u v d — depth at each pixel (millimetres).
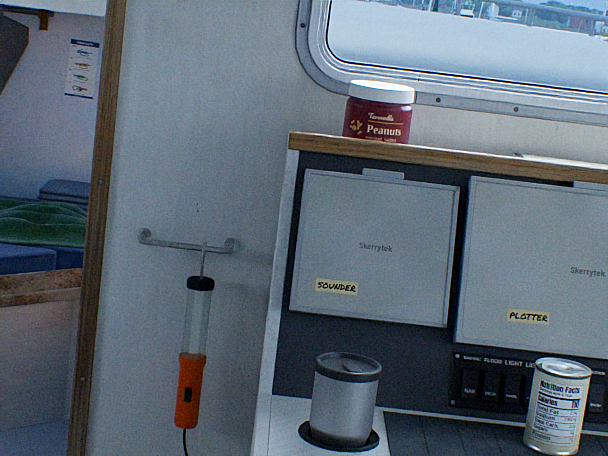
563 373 1722
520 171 1884
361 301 1833
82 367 2117
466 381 1838
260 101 2040
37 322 3923
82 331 2105
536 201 1865
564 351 1835
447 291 1839
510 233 1857
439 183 1888
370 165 1887
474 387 1837
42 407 4008
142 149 2054
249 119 2045
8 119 4605
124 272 2094
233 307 2107
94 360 2124
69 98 4591
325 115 2045
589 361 1861
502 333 1836
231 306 2107
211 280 2050
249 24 2015
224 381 2133
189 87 2034
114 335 2116
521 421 1845
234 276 2097
